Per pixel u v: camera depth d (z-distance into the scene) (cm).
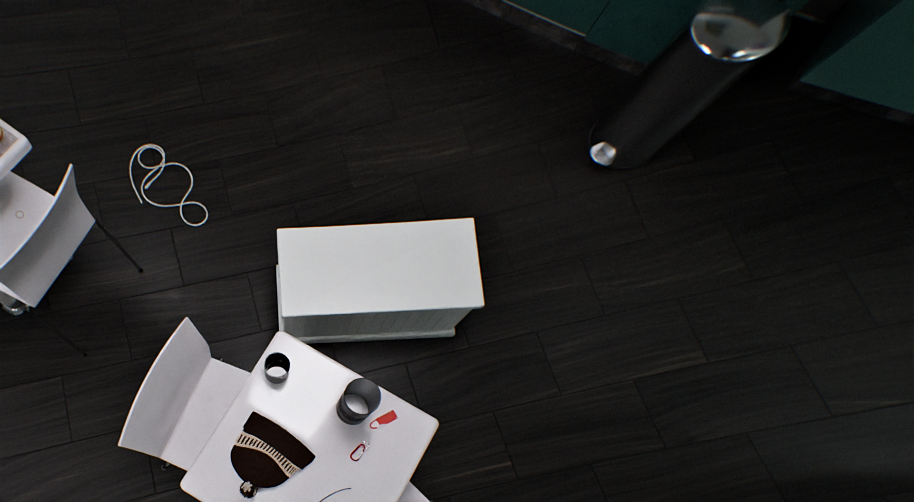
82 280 255.9
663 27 258.2
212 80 282.5
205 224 263.9
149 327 250.8
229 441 161.9
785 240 263.2
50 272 203.5
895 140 274.1
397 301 214.0
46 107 276.9
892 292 257.4
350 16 292.0
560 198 268.6
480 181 270.7
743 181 270.2
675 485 236.7
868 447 241.7
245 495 154.3
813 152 273.2
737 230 264.4
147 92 280.2
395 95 281.7
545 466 237.6
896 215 265.7
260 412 164.2
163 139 274.3
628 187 269.8
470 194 269.0
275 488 158.7
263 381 166.6
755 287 257.9
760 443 241.4
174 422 192.1
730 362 249.6
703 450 240.4
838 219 265.4
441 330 247.3
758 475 238.3
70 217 199.0
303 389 166.1
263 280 257.3
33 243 180.3
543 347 250.6
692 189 269.4
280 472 156.7
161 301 254.0
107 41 286.3
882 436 242.9
